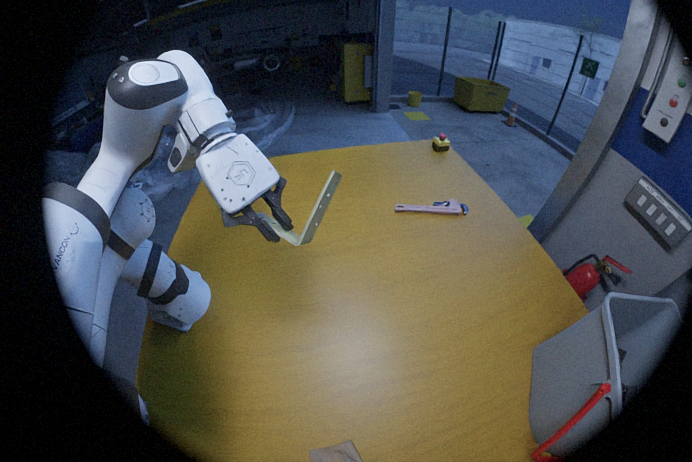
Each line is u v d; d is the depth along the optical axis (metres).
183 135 0.224
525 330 0.397
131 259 0.242
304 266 0.546
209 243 0.563
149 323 0.318
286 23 6.589
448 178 0.888
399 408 0.285
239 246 0.572
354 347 0.389
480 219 0.706
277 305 0.449
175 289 0.321
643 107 0.323
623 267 0.399
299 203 0.736
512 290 0.491
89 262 0.072
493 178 2.131
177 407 0.191
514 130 3.329
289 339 0.388
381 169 0.918
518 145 2.849
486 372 0.331
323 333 0.409
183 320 0.337
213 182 0.237
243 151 0.275
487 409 0.264
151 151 0.223
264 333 0.389
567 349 0.246
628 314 0.212
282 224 0.316
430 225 0.682
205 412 0.209
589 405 0.118
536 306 0.444
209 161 0.239
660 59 0.232
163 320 0.334
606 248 0.518
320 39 7.415
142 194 0.238
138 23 3.060
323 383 0.320
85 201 0.088
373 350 0.386
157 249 0.304
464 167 0.962
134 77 0.135
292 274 0.523
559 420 0.156
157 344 0.285
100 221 0.102
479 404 0.276
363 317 0.447
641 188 0.368
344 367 0.352
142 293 0.259
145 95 0.149
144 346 0.265
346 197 0.772
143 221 0.225
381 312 0.459
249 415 0.235
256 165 0.284
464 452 0.196
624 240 0.447
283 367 0.335
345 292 0.496
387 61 2.902
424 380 0.332
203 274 0.477
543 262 0.554
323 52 7.812
